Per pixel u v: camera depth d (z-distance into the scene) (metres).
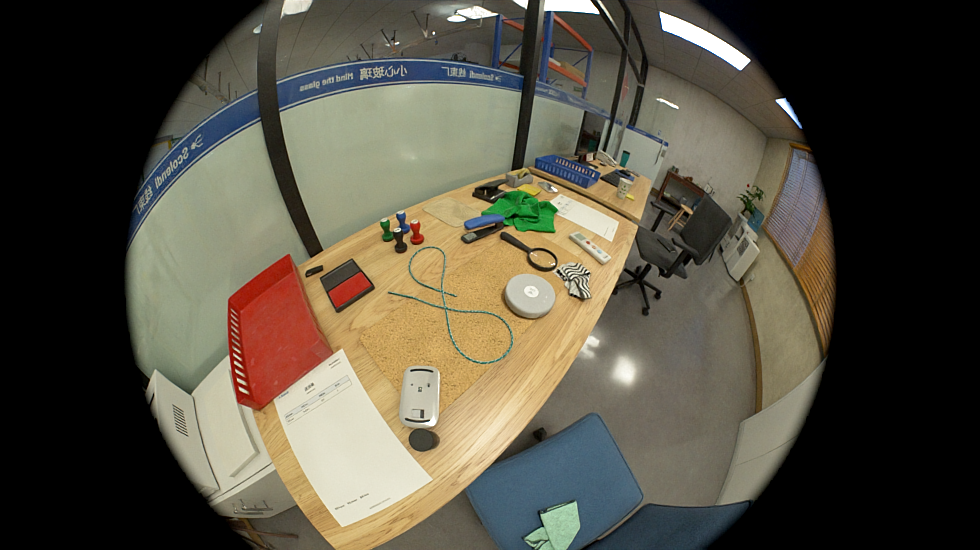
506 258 0.569
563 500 0.344
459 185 0.932
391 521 0.160
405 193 0.745
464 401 0.326
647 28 0.744
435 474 0.235
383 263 0.534
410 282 0.496
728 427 0.579
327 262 0.524
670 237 2.303
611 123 1.968
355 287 0.456
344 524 0.129
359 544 0.105
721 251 2.424
